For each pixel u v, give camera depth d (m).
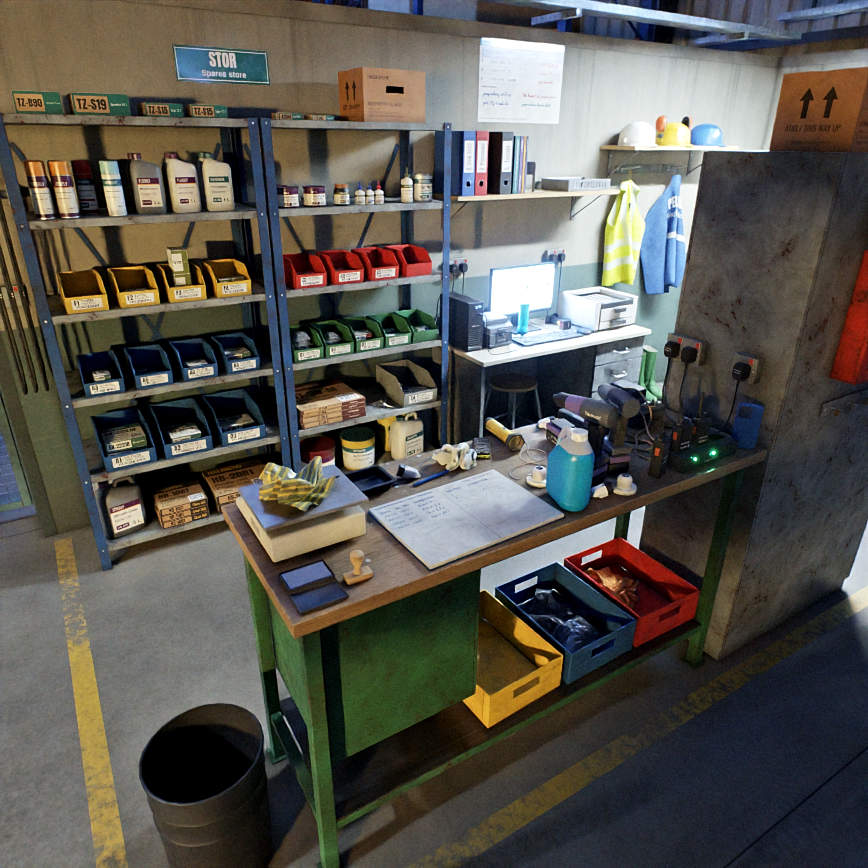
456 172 3.431
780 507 2.276
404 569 1.486
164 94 2.813
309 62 3.074
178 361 2.893
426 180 3.159
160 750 1.685
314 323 3.345
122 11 2.635
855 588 2.897
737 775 2.036
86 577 2.926
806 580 2.635
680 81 4.322
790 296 1.930
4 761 2.062
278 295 2.939
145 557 3.069
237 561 3.046
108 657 2.477
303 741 1.900
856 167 1.778
